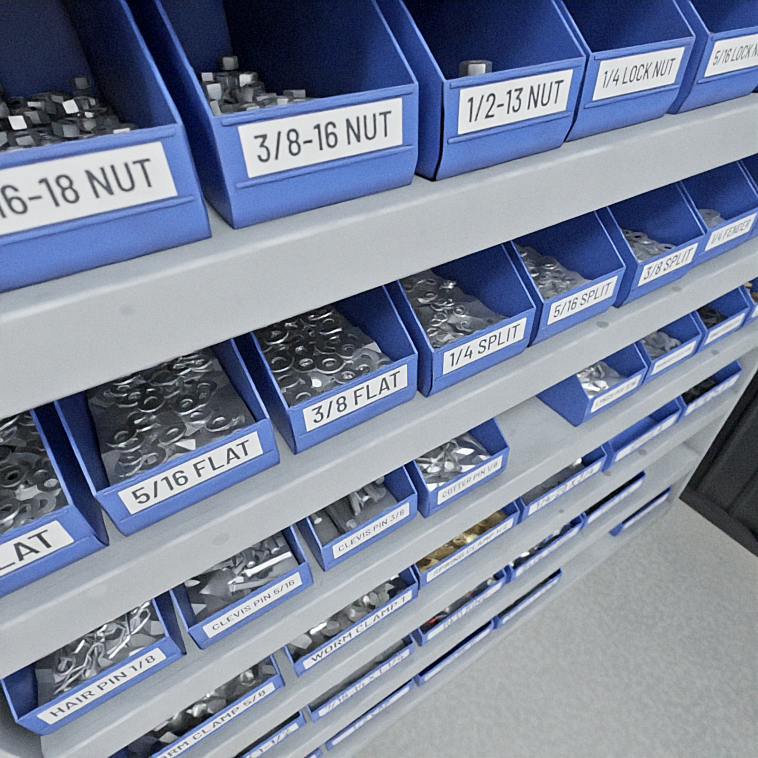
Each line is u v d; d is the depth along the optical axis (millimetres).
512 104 272
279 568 464
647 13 349
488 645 894
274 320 253
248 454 316
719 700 852
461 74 329
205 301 226
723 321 666
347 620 585
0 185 175
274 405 345
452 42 362
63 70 380
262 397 376
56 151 177
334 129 231
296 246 236
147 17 228
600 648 922
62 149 178
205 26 414
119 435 337
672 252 465
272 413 365
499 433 513
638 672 889
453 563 620
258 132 213
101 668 385
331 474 352
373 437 363
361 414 359
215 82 321
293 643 570
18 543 258
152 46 241
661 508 1096
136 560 295
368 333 415
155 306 215
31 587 284
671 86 344
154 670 391
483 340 381
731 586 1002
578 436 585
